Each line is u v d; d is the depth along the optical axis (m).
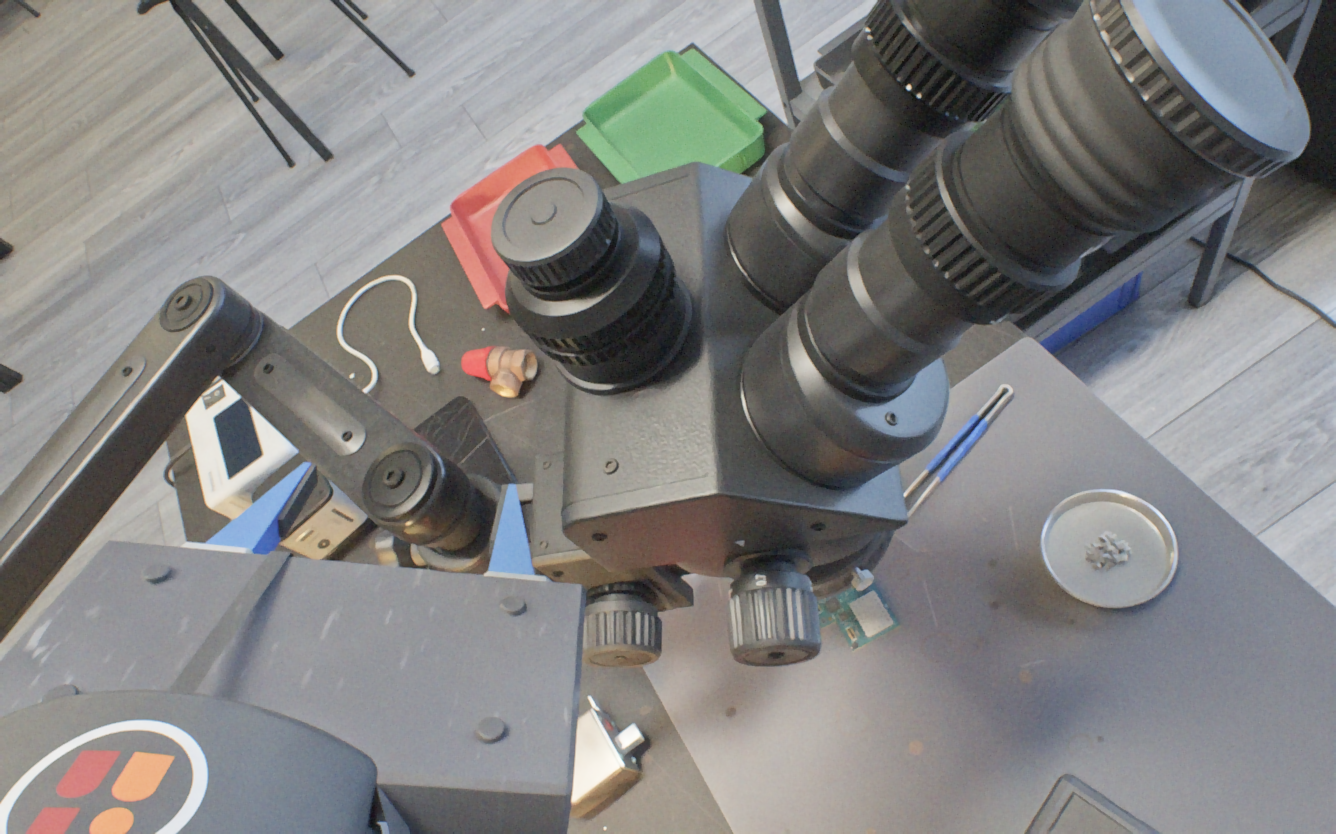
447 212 2.022
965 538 0.535
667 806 0.524
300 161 2.335
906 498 0.559
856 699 0.513
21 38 3.429
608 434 0.264
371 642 0.195
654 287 0.246
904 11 0.211
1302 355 1.233
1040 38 0.208
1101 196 0.160
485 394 0.726
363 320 0.822
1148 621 0.480
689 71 0.793
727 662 0.549
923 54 0.209
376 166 2.204
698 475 0.245
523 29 2.265
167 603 0.195
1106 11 0.145
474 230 0.819
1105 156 0.153
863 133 0.233
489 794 0.168
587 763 0.523
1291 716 0.439
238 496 0.727
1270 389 1.226
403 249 0.850
